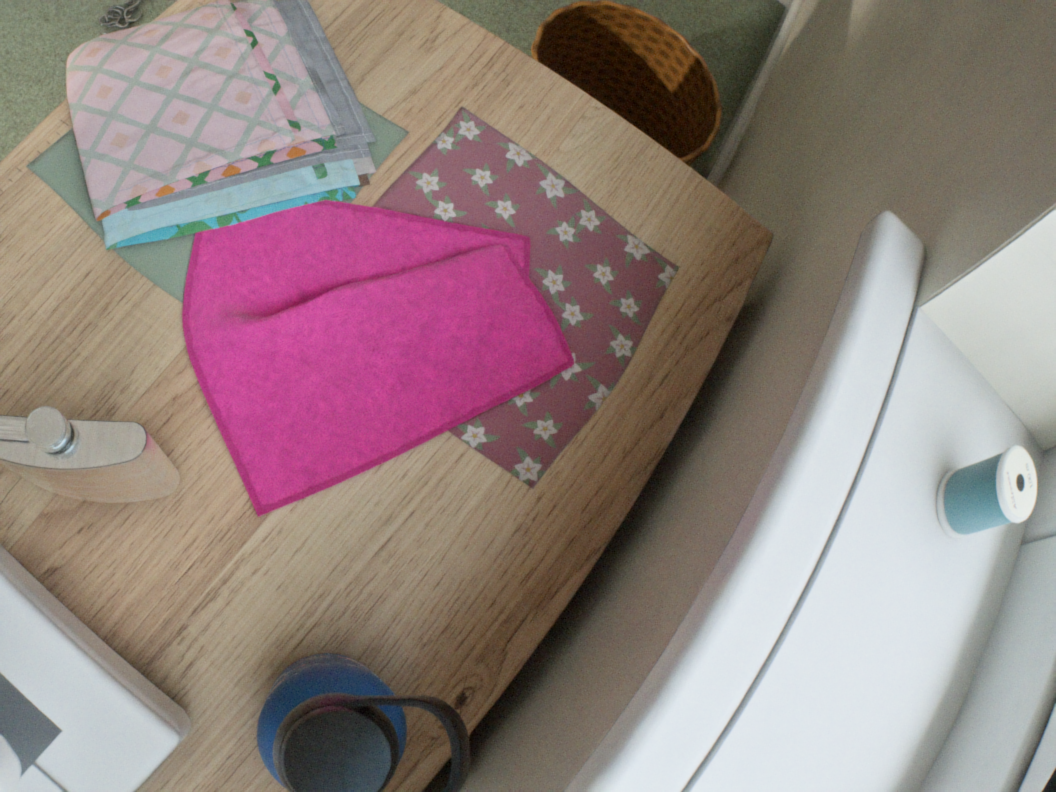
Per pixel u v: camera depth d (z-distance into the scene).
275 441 0.483
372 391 0.492
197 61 0.564
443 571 0.457
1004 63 0.256
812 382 0.272
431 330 0.498
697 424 0.525
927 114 0.357
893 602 0.226
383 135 0.559
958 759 0.184
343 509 0.471
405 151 0.555
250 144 0.537
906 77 0.432
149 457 0.392
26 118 1.465
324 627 0.447
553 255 0.526
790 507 0.242
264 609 0.451
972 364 0.258
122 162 0.535
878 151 0.432
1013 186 0.213
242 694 0.433
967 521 0.218
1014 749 0.154
